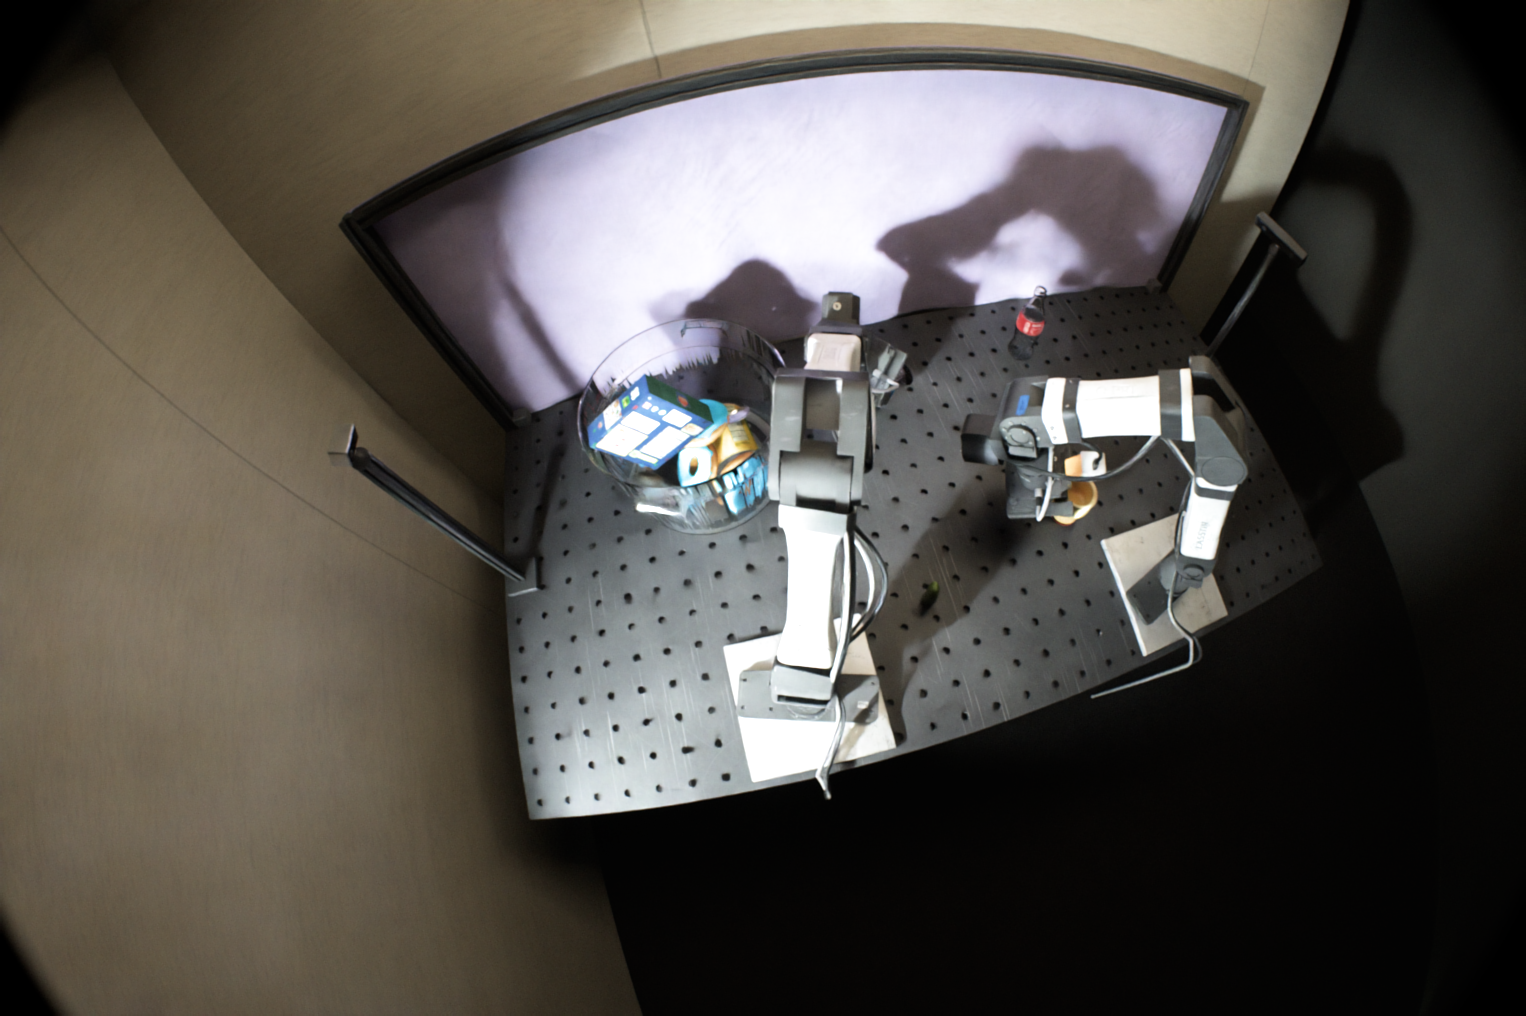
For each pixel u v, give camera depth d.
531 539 0.937
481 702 1.072
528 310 0.839
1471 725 0.610
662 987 1.146
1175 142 0.647
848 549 0.530
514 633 0.866
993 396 0.952
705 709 0.781
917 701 0.746
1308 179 1.116
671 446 0.813
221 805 0.358
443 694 0.943
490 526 1.354
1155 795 1.179
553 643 0.851
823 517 0.525
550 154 0.594
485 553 0.775
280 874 0.397
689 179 0.688
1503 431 0.478
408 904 0.600
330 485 0.755
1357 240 1.001
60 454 0.216
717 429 0.834
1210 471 0.460
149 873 0.204
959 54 0.511
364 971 0.435
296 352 0.689
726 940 1.200
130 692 0.280
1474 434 0.647
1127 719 1.293
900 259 0.908
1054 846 1.185
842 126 0.645
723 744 0.756
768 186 0.726
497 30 0.438
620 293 0.856
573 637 0.858
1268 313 1.723
